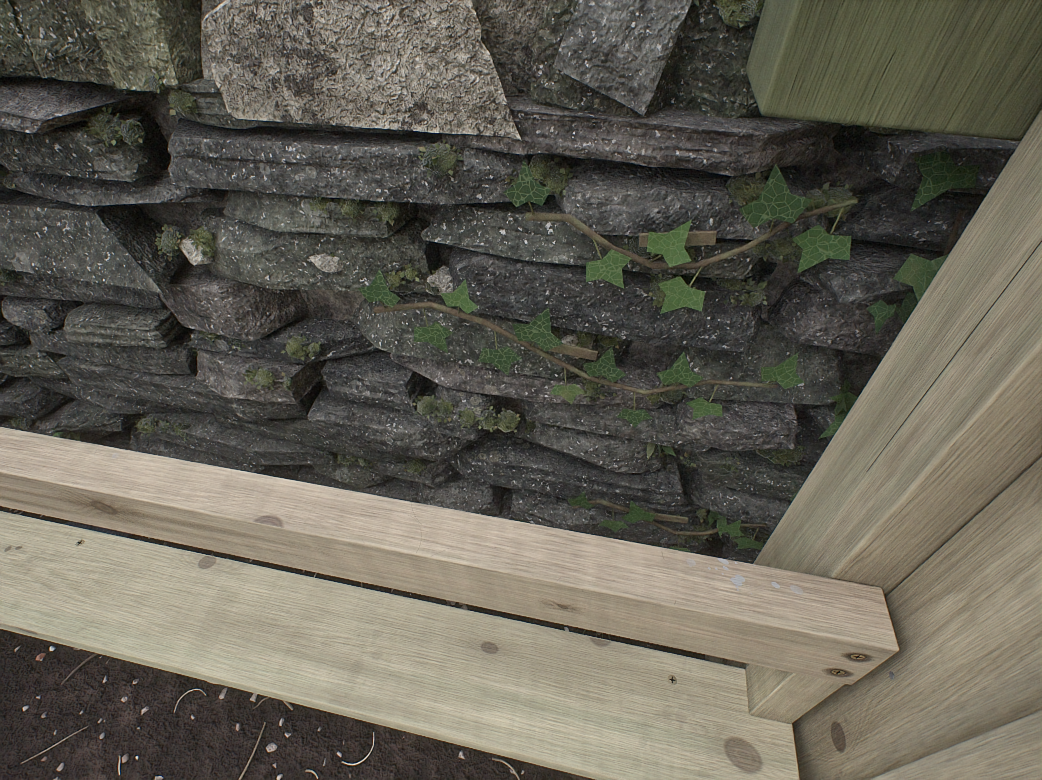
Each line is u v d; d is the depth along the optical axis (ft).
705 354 1.881
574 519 2.631
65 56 1.541
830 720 1.533
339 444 2.587
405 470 2.635
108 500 1.540
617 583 1.304
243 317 2.123
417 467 2.632
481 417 2.105
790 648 1.290
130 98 1.710
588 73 1.236
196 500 1.487
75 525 2.888
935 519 1.088
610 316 1.679
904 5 0.798
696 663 1.807
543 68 1.317
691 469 2.510
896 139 1.233
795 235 1.378
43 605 1.968
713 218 1.390
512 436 2.511
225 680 1.787
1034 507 0.920
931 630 1.151
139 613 1.944
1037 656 0.904
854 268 1.432
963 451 0.949
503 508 2.842
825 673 1.347
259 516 1.448
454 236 1.687
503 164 1.487
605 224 1.455
